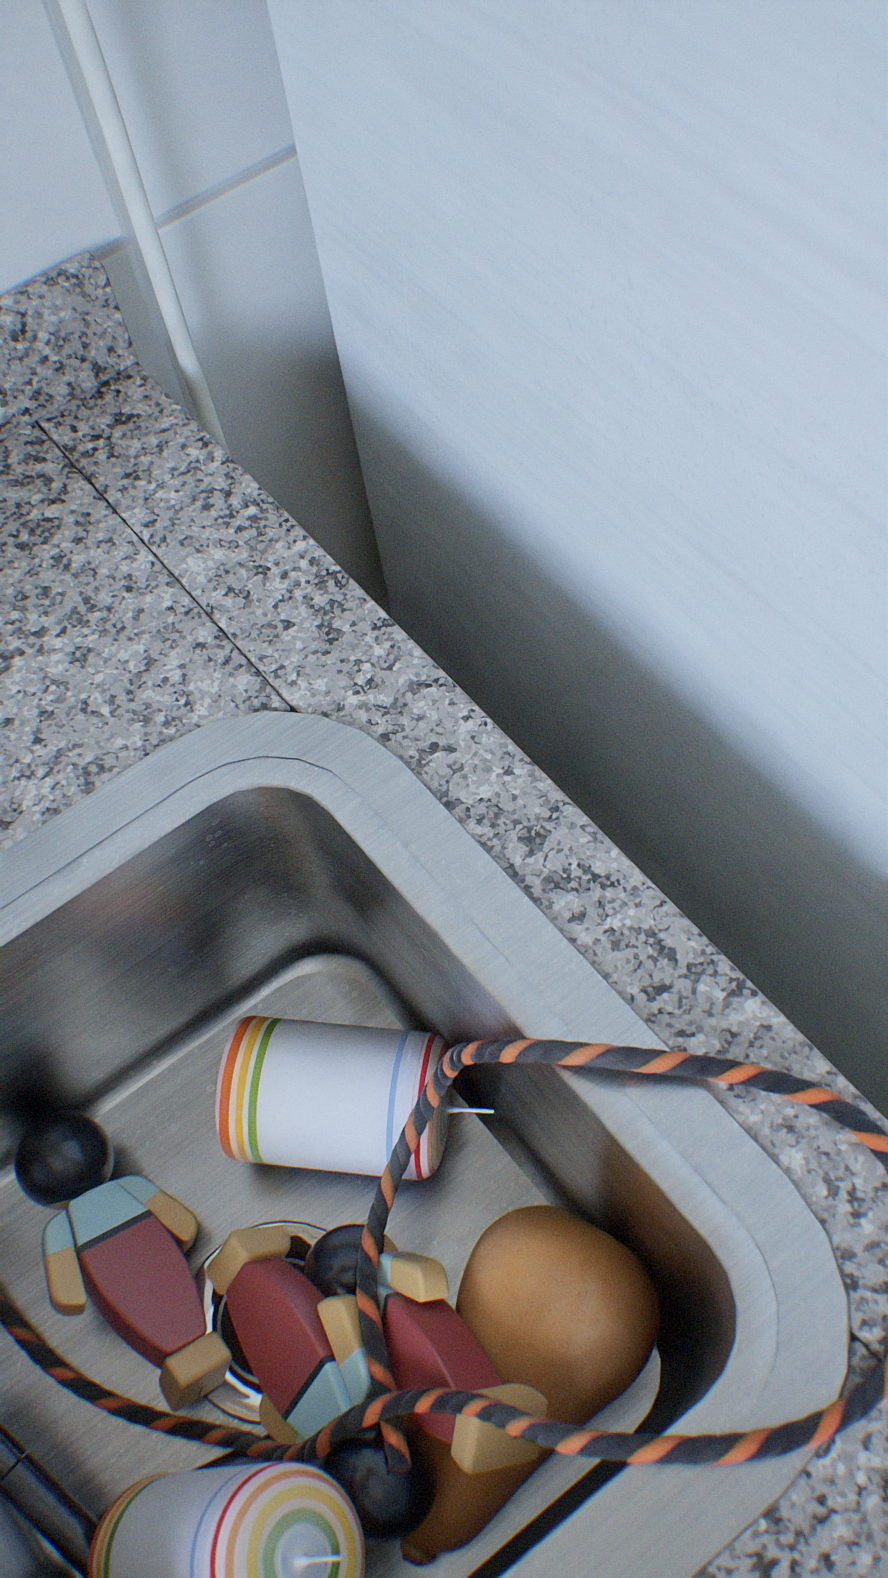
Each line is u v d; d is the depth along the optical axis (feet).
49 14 1.513
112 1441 1.583
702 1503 1.133
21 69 1.536
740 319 1.199
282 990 1.848
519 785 1.492
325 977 1.853
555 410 1.571
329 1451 1.460
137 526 1.714
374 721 1.545
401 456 2.041
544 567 1.860
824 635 1.394
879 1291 1.211
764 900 1.927
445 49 1.314
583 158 1.242
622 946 1.391
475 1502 1.436
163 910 1.588
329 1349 1.474
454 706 1.548
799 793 1.647
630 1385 1.465
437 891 1.431
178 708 1.573
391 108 1.462
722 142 1.082
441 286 1.615
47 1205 1.653
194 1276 1.666
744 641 1.536
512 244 1.430
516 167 1.338
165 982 1.699
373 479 2.197
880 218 0.995
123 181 1.628
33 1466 1.469
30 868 1.477
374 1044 1.631
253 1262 1.566
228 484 1.736
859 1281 1.217
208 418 1.971
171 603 1.649
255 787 1.512
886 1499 1.129
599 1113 1.304
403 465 2.056
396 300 1.736
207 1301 1.650
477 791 1.492
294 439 2.239
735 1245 1.235
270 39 1.709
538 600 1.945
